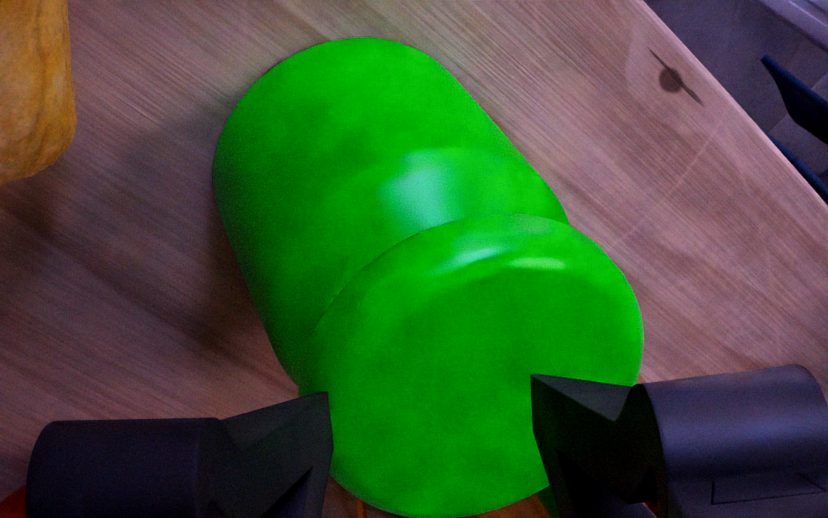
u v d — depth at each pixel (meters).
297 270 0.262
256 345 0.360
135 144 0.310
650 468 0.131
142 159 0.313
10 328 0.327
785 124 1.582
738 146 0.382
